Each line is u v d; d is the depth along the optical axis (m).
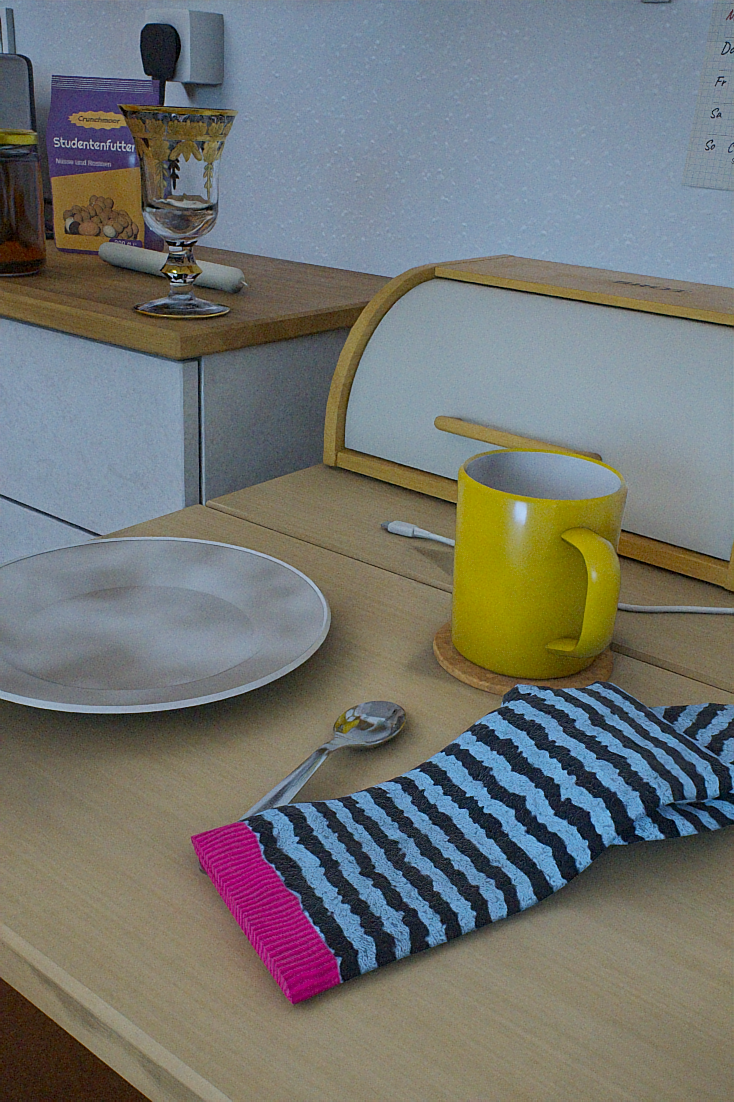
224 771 0.466
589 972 0.368
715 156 0.854
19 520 0.977
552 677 0.541
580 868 0.398
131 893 0.393
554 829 0.409
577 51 0.900
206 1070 0.324
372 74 1.028
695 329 0.731
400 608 0.624
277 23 1.080
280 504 0.772
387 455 0.819
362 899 0.380
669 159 0.878
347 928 0.368
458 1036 0.340
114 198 1.067
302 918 0.372
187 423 0.810
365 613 0.616
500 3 0.930
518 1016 0.349
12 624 0.562
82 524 0.918
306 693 0.530
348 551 0.701
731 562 0.654
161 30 1.086
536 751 0.434
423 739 0.497
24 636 0.557
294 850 0.401
